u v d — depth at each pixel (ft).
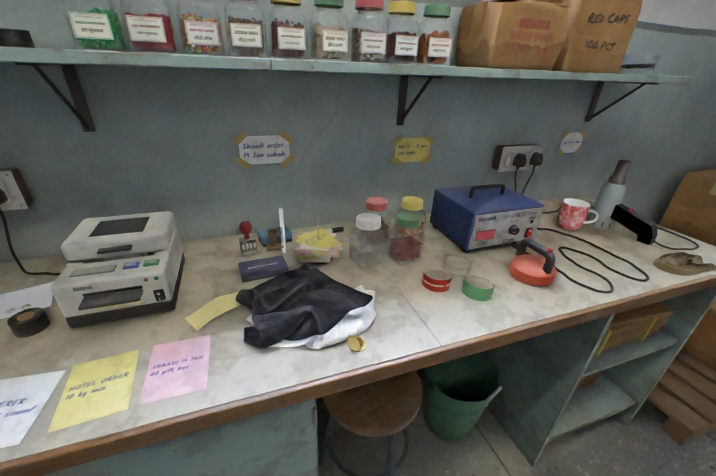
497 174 4.191
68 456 1.494
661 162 5.198
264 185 3.260
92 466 1.652
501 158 3.901
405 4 2.502
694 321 3.750
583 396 4.498
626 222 3.645
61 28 2.284
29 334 2.072
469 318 2.379
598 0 2.825
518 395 4.159
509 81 3.638
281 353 2.030
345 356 2.028
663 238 3.678
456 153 3.839
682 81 3.501
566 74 2.971
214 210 3.208
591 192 4.966
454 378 4.752
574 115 4.170
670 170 5.372
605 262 3.160
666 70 4.339
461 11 3.124
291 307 2.361
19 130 2.456
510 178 4.294
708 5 4.076
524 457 4.197
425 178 3.855
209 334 2.148
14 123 2.428
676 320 3.910
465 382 4.670
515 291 2.691
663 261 3.129
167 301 2.277
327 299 2.382
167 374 1.864
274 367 1.936
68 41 2.325
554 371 3.593
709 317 5.113
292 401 1.833
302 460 2.244
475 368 4.501
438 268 2.957
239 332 2.174
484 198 3.327
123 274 2.116
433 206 3.596
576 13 2.844
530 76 2.856
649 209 5.684
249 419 1.879
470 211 3.027
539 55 2.861
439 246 3.322
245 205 3.288
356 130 3.315
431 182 3.909
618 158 4.818
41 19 2.233
